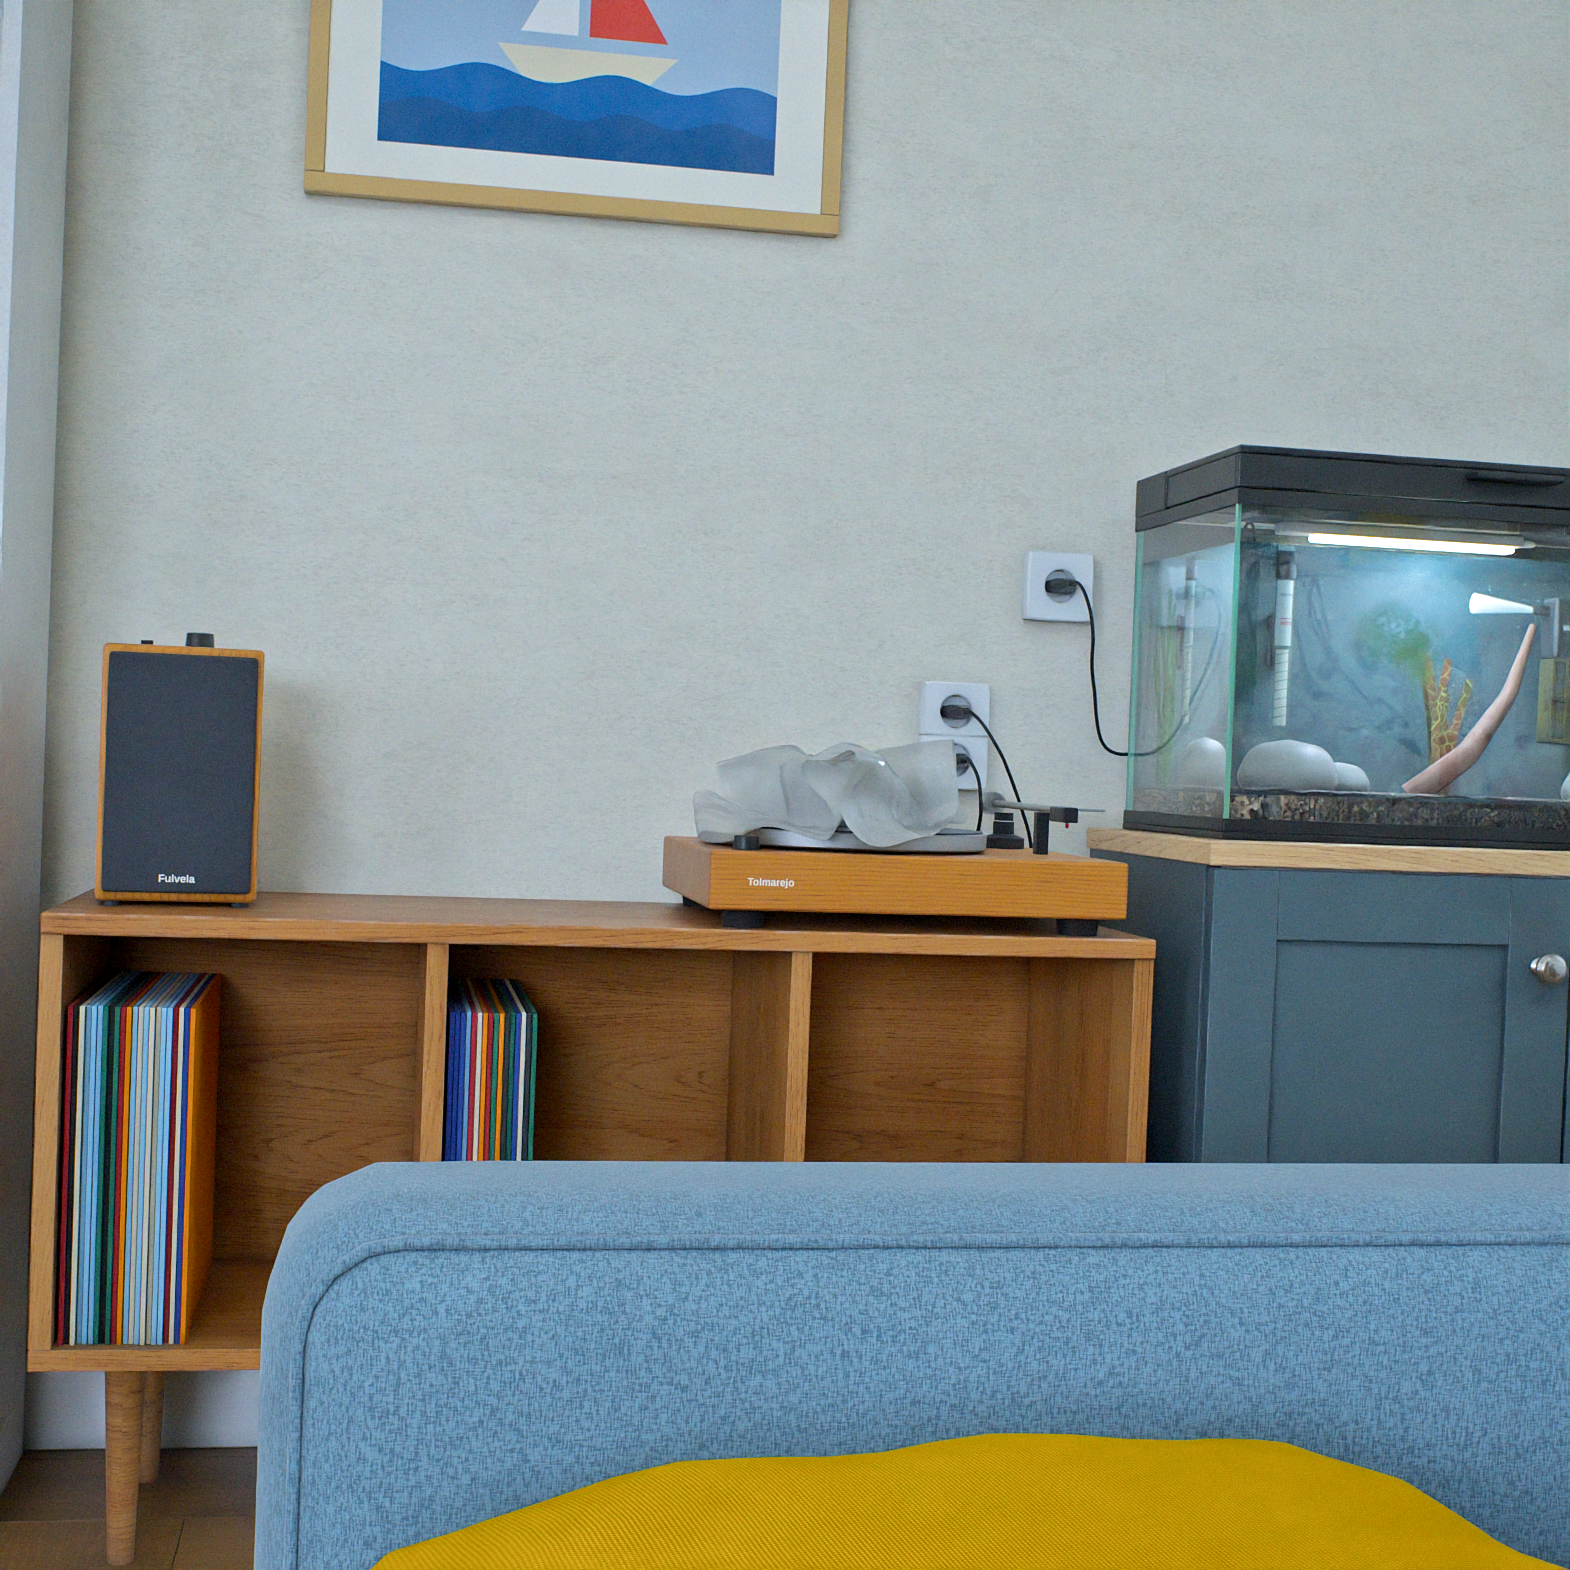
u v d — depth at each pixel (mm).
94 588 2312
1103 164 2511
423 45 2346
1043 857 2167
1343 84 2564
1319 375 2566
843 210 2455
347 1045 2315
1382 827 2210
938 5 2470
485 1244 849
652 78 2393
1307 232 2559
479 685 2390
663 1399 847
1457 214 2595
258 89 2333
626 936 2014
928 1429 867
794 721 2457
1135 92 2516
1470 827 2229
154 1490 2202
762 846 2168
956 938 2073
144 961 2274
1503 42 2601
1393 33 2575
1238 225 2543
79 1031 1945
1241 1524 653
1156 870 2287
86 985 2091
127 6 2305
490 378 2385
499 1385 835
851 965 2415
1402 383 2586
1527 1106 2201
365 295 2358
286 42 2337
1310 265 2561
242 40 2328
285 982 2301
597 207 2383
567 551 2405
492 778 2395
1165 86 2523
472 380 2382
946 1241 883
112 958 2268
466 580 2385
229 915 1965
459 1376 833
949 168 2477
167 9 2313
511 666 2396
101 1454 2306
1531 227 2613
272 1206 2303
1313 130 2558
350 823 2367
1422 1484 910
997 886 2085
